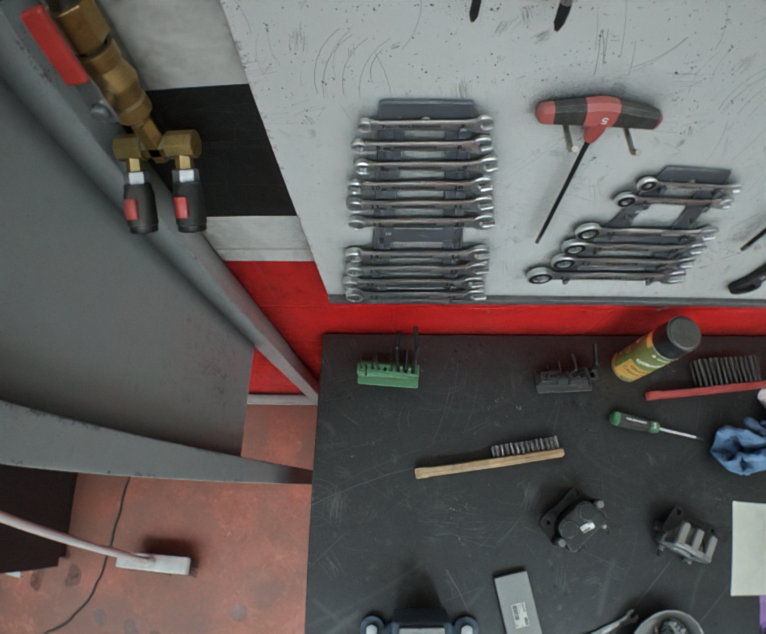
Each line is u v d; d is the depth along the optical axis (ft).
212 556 4.966
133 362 1.506
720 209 1.408
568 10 0.751
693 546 2.269
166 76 1.078
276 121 1.152
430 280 1.967
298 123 1.160
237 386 2.521
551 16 0.859
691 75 0.965
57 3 0.703
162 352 1.706
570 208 1.506
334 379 2.864
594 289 2.123
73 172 1.172
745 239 1.644
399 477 2.640
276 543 5.026
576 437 2.713
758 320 2.683
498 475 2.638
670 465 2.636
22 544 4.196
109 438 1.191
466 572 2.444
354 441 2.720
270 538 5.046
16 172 0.961
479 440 2.715
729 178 1.308
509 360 2.899
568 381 2.576
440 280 1.965
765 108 1.027
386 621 2.353
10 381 0.963
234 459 2.162
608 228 1.565
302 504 5.186
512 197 1.456
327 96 1.075
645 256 1.806
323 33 0.910
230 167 1.429
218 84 1.113
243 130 1.274
